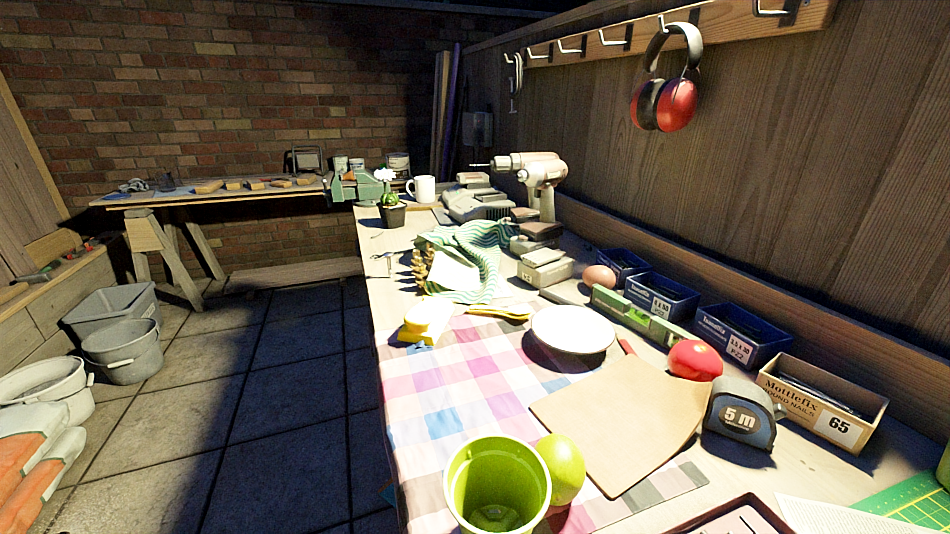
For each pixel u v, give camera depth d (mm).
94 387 1742
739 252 695
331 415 1593
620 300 685
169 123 2367
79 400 1526
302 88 2539
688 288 713
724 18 637
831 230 558
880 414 431
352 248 3100
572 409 493
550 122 1252
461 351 610
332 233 2993
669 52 778
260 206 2736
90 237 2458
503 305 748
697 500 388
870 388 506
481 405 504
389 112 2788
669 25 679
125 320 1850
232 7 2256
